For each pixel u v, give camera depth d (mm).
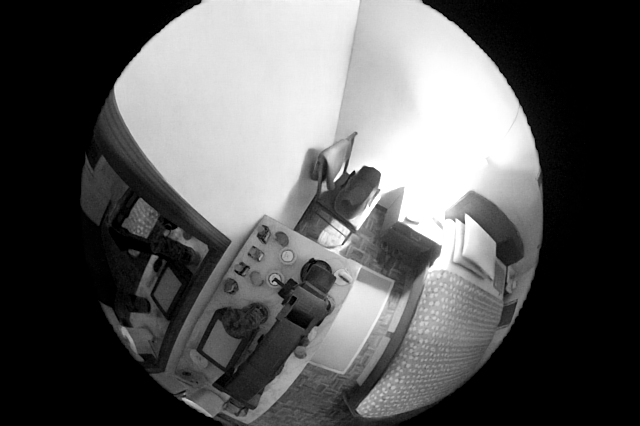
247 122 395
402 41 460
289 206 1120
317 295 292
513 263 799
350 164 1512
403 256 1567
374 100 898
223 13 101
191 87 190
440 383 406
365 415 384
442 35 256
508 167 512
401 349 788
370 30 489
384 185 1490
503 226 764
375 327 1226
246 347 418
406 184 1325
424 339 684
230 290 565
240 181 504
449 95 561
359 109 1014
